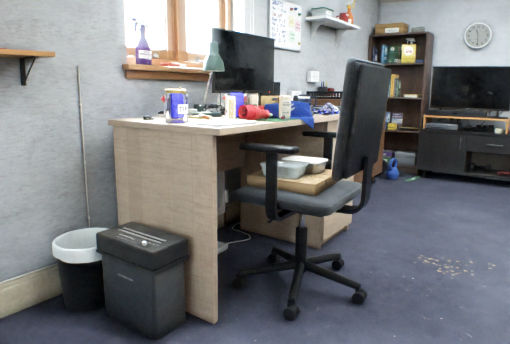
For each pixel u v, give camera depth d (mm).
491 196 3352
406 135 4423
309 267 1748
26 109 1519
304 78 3241
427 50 3968
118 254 1432
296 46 3055
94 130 1767
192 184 1462
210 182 1408
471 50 3946
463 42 3977
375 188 3602
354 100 1350
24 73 1491
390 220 2718
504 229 2542
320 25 3359
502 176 3634
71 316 1540
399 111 4428
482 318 1534
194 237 1497
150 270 1340
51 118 1604
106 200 1858
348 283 1667
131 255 1387
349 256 2124
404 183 3806
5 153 1474
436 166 3921
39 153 1581
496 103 3710
